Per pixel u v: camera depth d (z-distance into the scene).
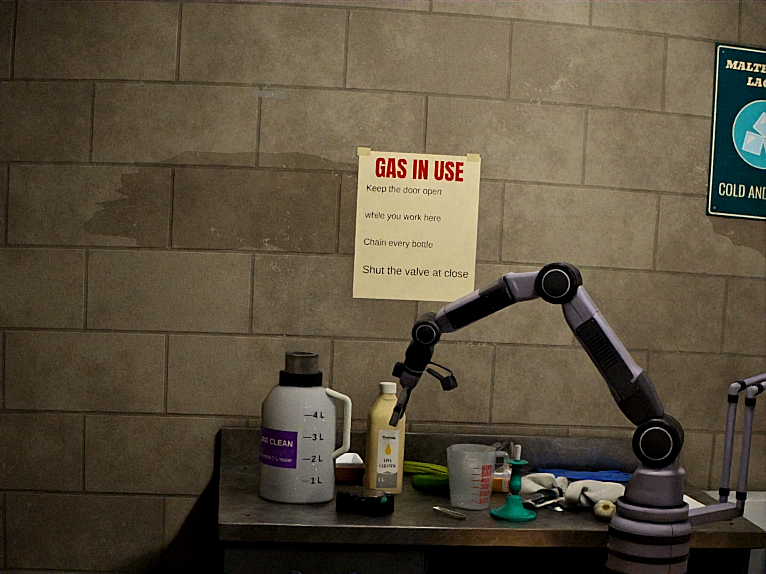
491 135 3.156
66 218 3.083
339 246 3.166
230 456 3.213
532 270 3.228
